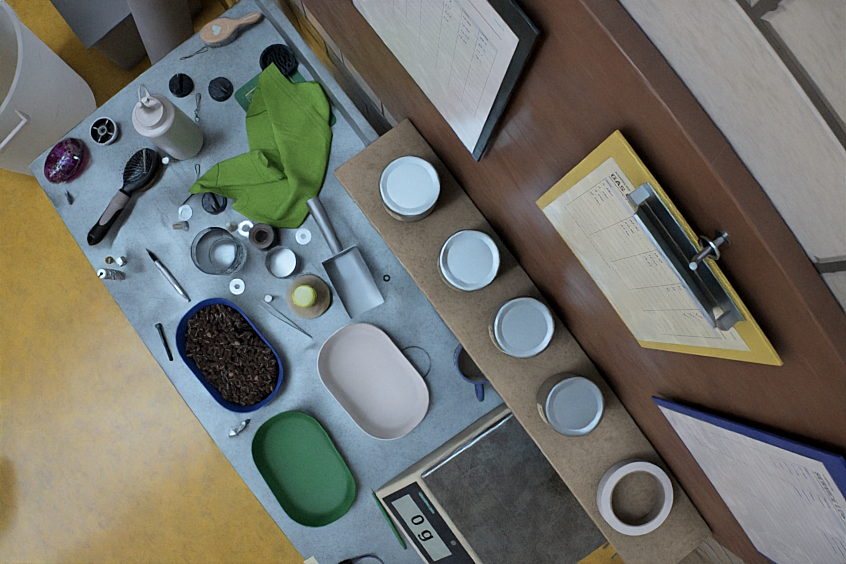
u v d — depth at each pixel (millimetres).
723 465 601
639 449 904
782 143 287
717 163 323
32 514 2151
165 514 2153
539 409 883
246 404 1260
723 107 311
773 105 275
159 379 2170
